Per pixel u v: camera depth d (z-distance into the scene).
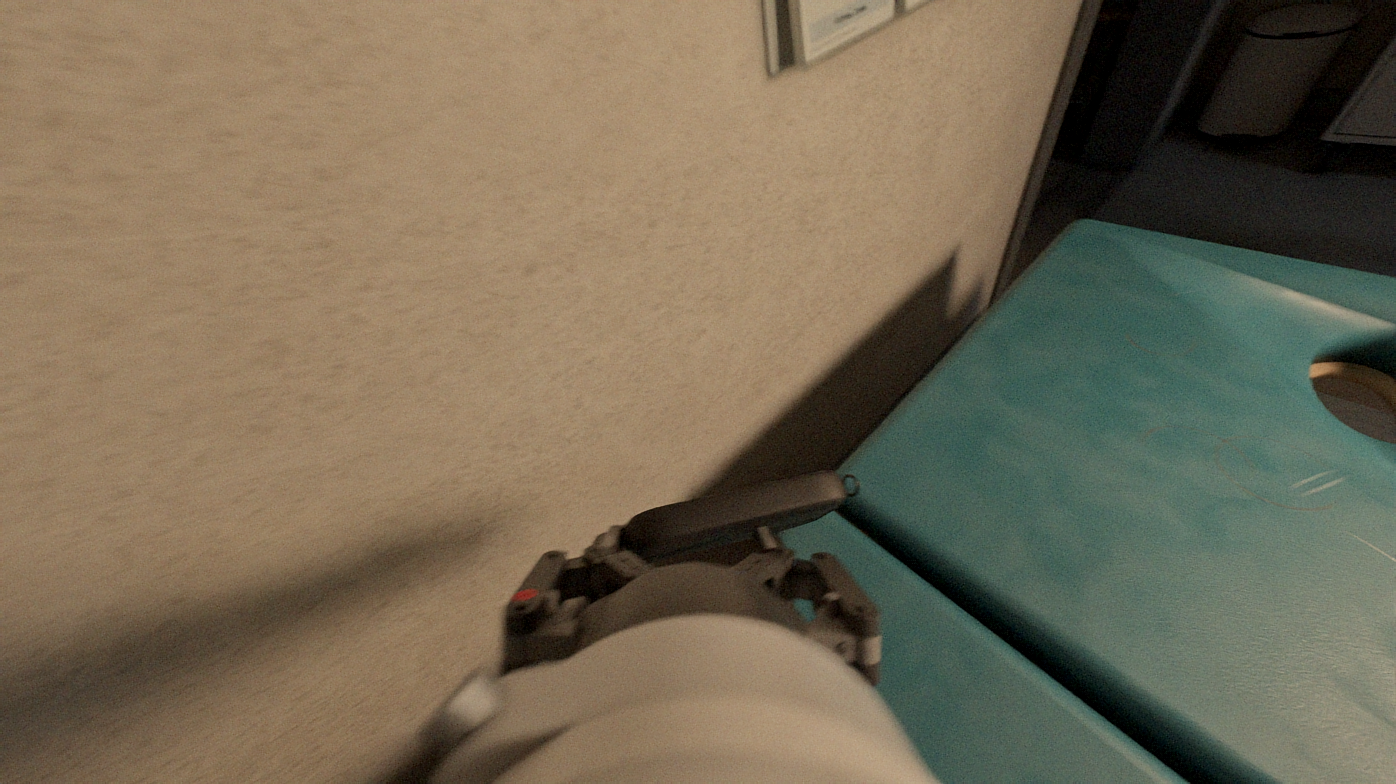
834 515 0.477
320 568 0.354
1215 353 0.504
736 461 0.720
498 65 0.284
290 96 0.233
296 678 0.383
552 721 0.068
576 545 0.550
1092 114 2.072
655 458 0.576
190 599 0.305
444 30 0.260
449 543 0.425
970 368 0.563
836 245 0.630
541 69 0.301
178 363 0.250
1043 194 1.733
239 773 0.388
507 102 0.297
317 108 0.241
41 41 0.182
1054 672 0.376
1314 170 1.496
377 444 0.340
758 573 0.181
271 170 0.240
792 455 0.853
